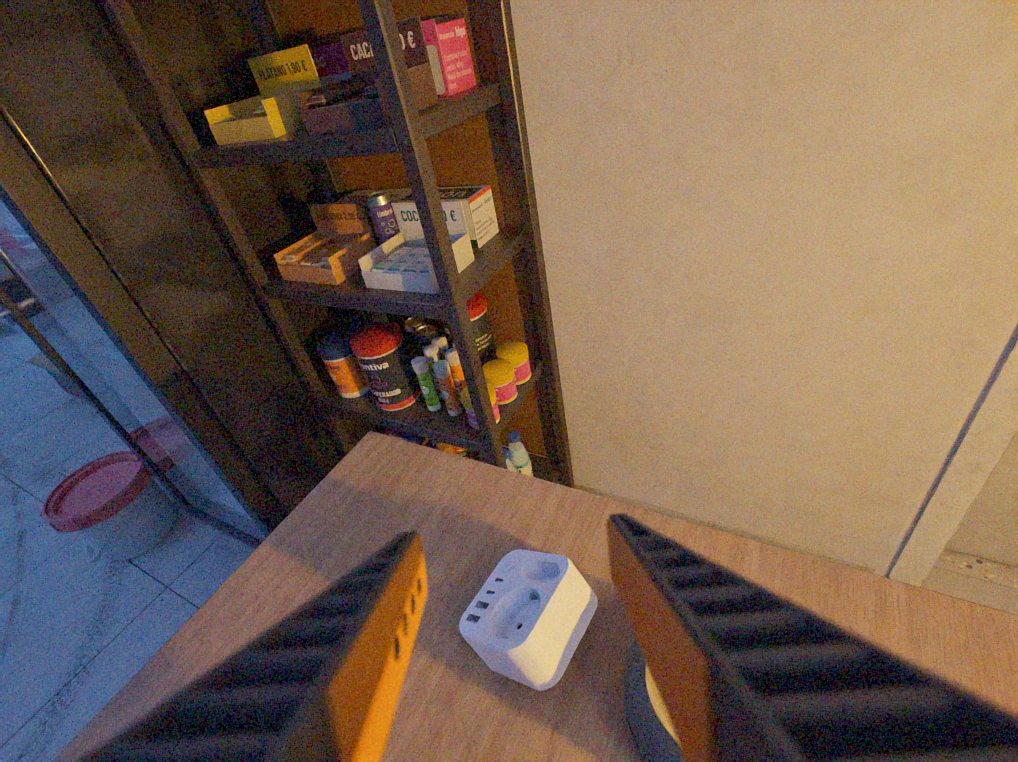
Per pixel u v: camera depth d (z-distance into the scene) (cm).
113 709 37.0
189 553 169.9
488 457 106.0
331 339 122.9
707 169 82.5
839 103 69.4
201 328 105.8
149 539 173.1
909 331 82.8
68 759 34.8
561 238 103.7
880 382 90.2
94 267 87.7
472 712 32.3
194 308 103.8
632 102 81.8
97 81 83.8
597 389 125.1
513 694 32.7
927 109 65.6
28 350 349.8
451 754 30.7
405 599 10.4
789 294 88.5
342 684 6.7
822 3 64.2
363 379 125.4
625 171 89.1
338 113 74.5
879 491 104.1
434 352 110.8
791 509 118.6
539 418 142.7
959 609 31.7
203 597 154.4
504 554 41.2
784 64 69.7
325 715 6.3
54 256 83.4
